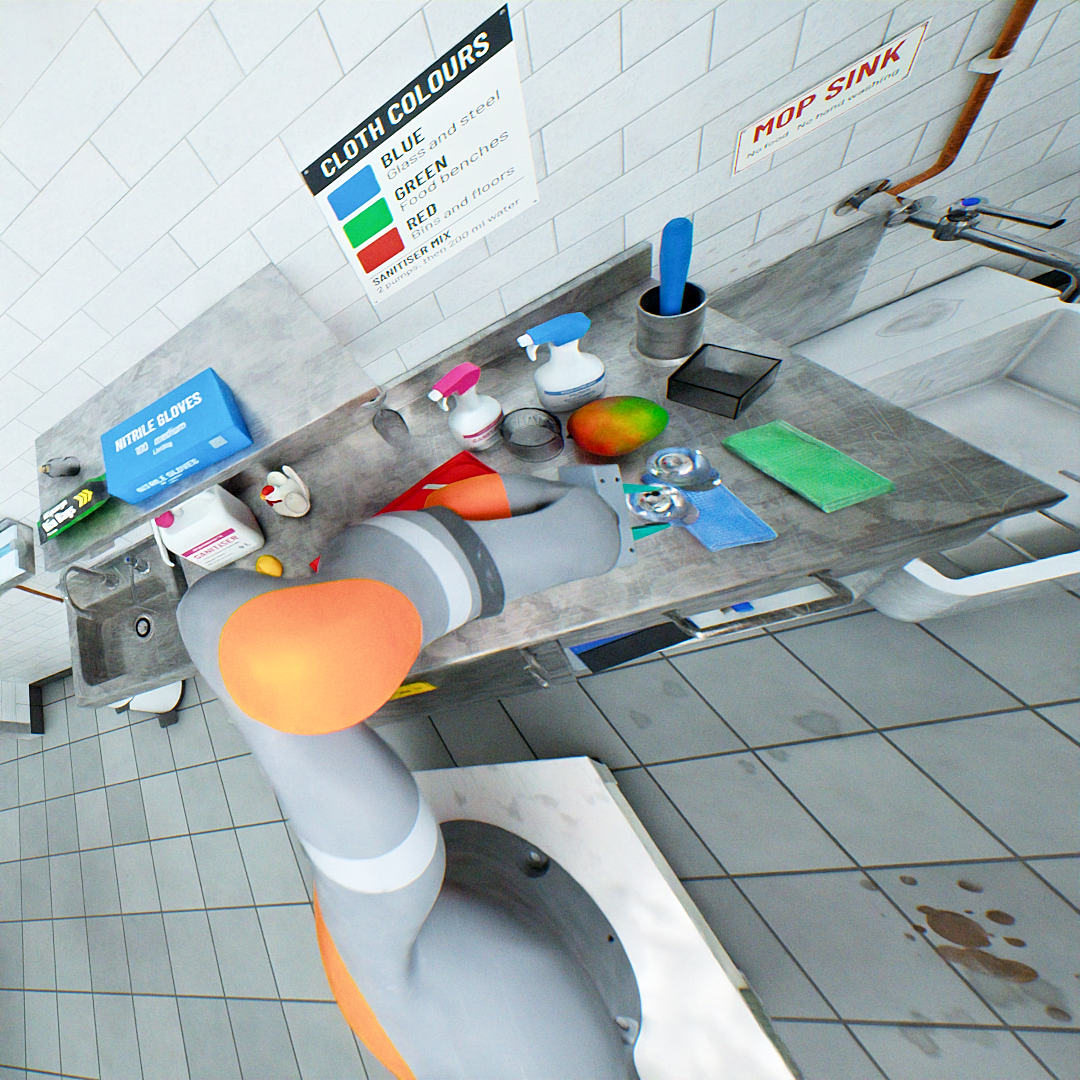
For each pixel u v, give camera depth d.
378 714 1.289
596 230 0.850
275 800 1.676
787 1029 0.936
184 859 1.790
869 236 0.913
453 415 0.934
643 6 0.611
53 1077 1.771
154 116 0.645
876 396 0.678
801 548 0.666
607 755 1.228
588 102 0.689
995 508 0.584
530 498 0.545
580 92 0.678
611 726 1.244
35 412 1.042
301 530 1.162
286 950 1.485
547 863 0.683
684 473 0.659
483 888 0.567
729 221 0.865
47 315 0.861
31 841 2.269
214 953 1.605
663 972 0.593
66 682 2.545
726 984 0.563
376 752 0.460
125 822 2.002
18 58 0.583
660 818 1.135
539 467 0.902
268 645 0.407
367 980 0.460
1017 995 0.821
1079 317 0.909
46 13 0.555
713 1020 0.559
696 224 0.862
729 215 0.855
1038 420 1.017
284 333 0.729
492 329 0.977
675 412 0.810
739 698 1.133
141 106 0.634
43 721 2.533
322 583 0.452
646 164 0.768
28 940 2.066
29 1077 1.826
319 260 0.836
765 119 0.726
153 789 1.983
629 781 1.188
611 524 0.511
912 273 1.009
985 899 0.869
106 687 1.411
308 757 0.466
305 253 0.823
